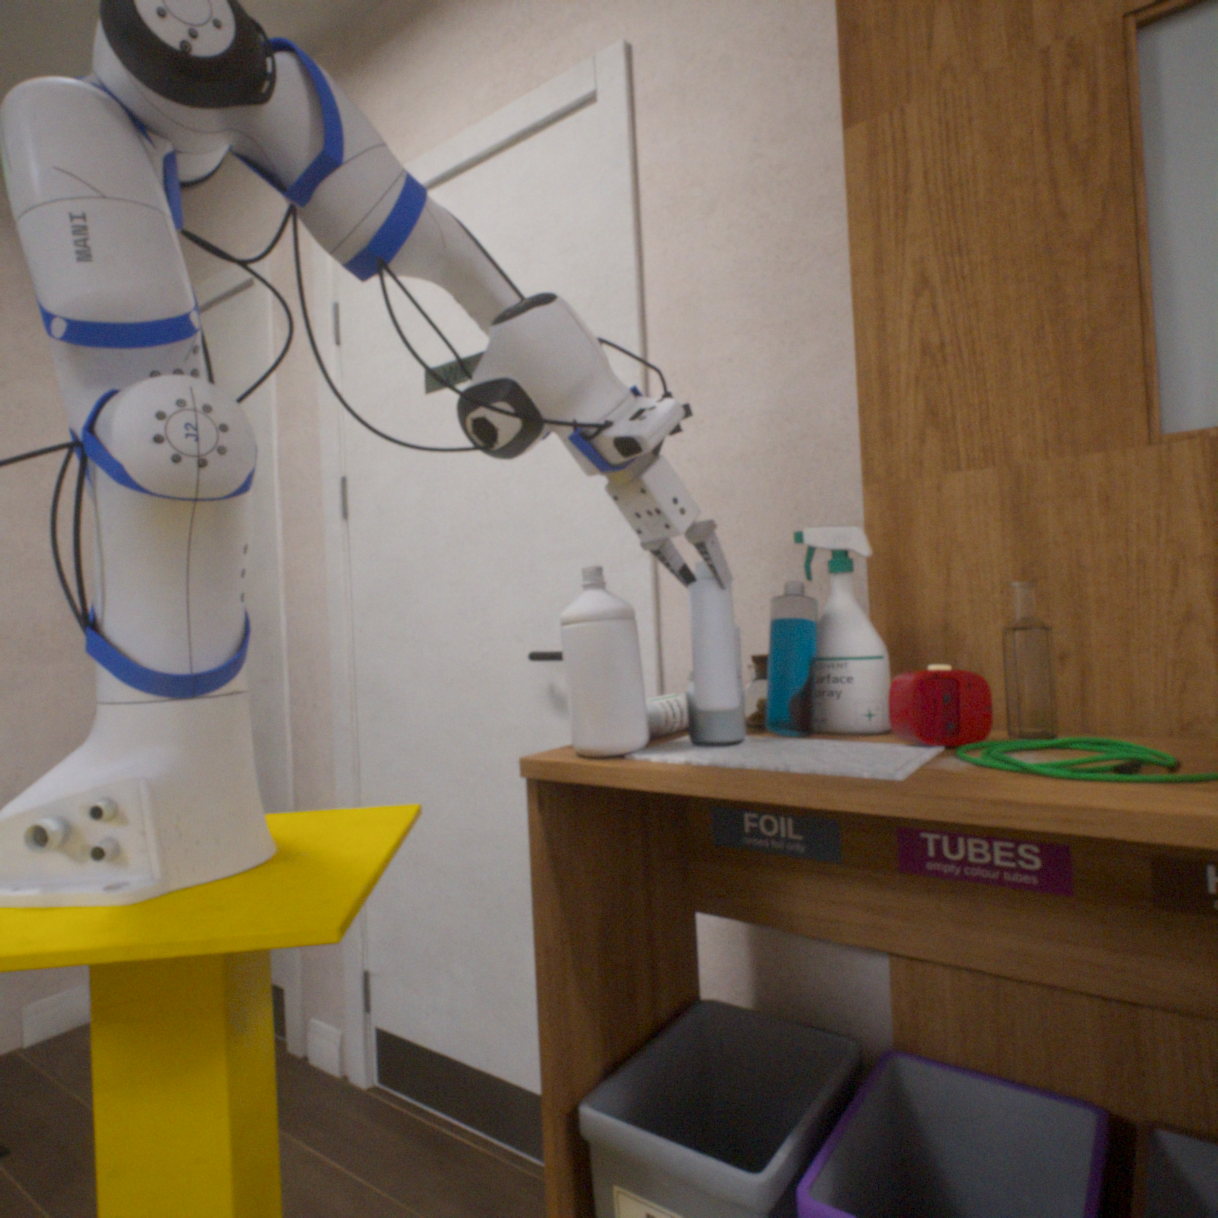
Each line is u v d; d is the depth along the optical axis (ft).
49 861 1.931
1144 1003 2.884
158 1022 1.968
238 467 1.912
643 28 4.478
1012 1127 3.078
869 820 3.465
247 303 6.964
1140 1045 2.986
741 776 2.558
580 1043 3.243
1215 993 2.761
